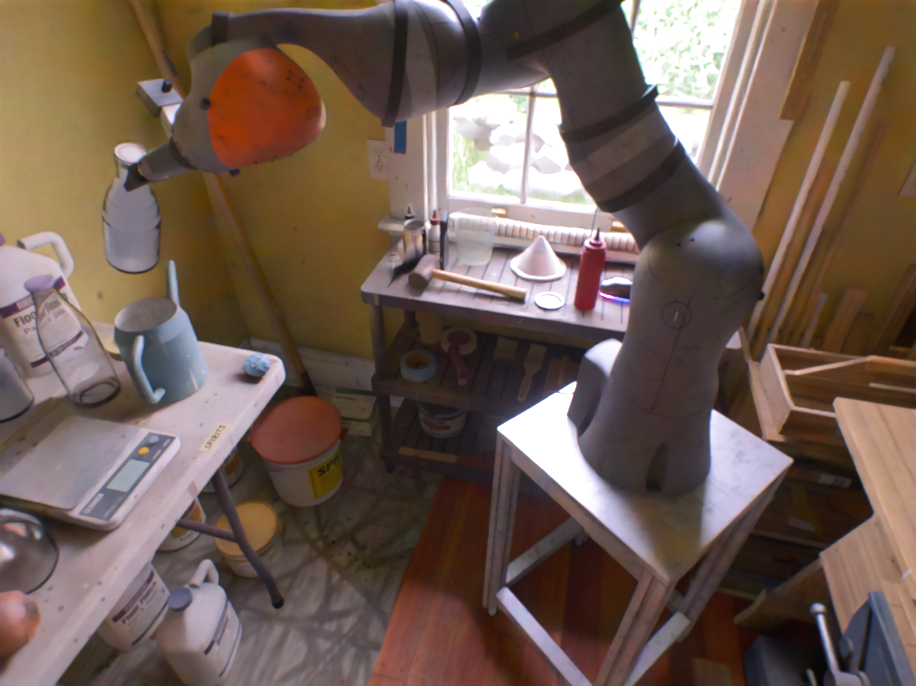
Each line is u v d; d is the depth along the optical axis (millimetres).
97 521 816
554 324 1286
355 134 1518
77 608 736
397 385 1562
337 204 1669
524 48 682
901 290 1284
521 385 1544
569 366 1606
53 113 1221
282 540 1632
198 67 605
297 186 1669
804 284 1356
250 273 1732
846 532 1287
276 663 1357
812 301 1363
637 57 674
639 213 767
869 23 1081
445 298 1354
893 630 659
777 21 1105
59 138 1245
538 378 1587
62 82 1229
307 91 620
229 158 662
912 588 707
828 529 1294
